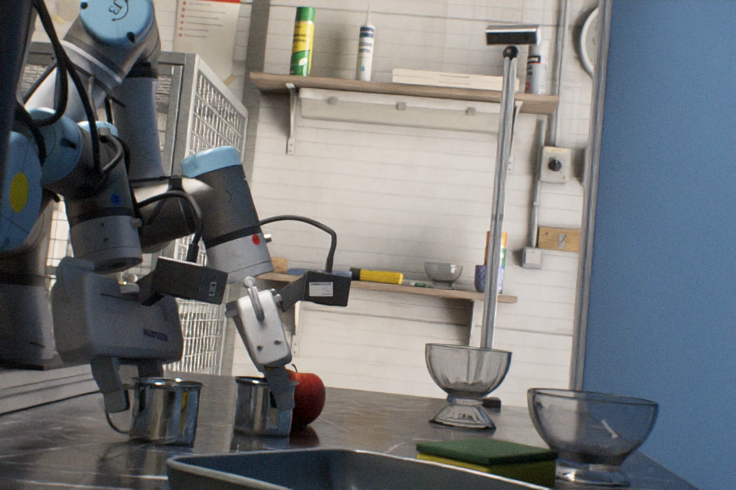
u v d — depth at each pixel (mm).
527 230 3378
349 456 706
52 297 898
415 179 3421
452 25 3457
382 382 3372
